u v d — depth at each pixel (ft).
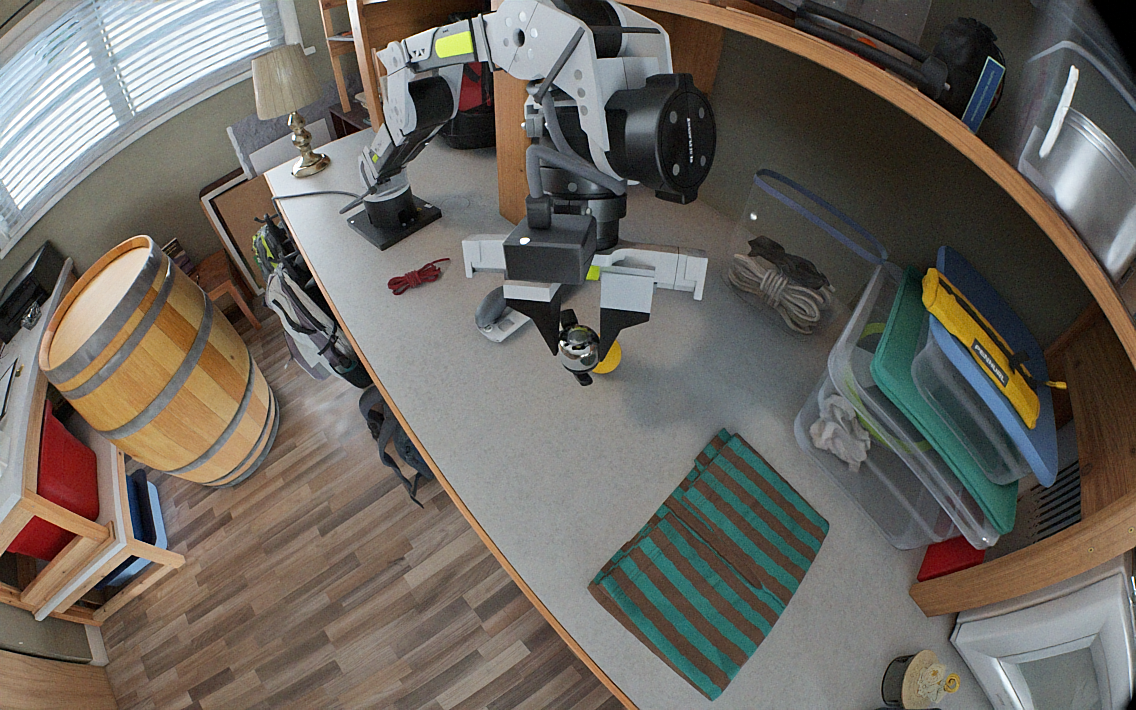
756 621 1.061
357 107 4.847
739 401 1.595
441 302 1.881
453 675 3.440
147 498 3.787
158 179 3.883
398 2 2.232
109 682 2.392
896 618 1.005
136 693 2.480
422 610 3.827
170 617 3.294
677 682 1.002
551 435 1.504
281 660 3.308
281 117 4.702
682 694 0.977
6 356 2.108
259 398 4.438
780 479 1.354
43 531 1.969
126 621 3.058
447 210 2.336
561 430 1.516
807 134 1.600
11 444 1.501
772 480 1.356
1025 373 0.609
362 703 3.163
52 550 2.149
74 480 2.468
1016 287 0.926
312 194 2.538
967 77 0.525
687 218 2.357
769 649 1.033
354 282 1.971
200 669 3.004
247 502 4.360
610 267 0.862
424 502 4.529
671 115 0.514
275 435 4.910
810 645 1.017
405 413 1.545
